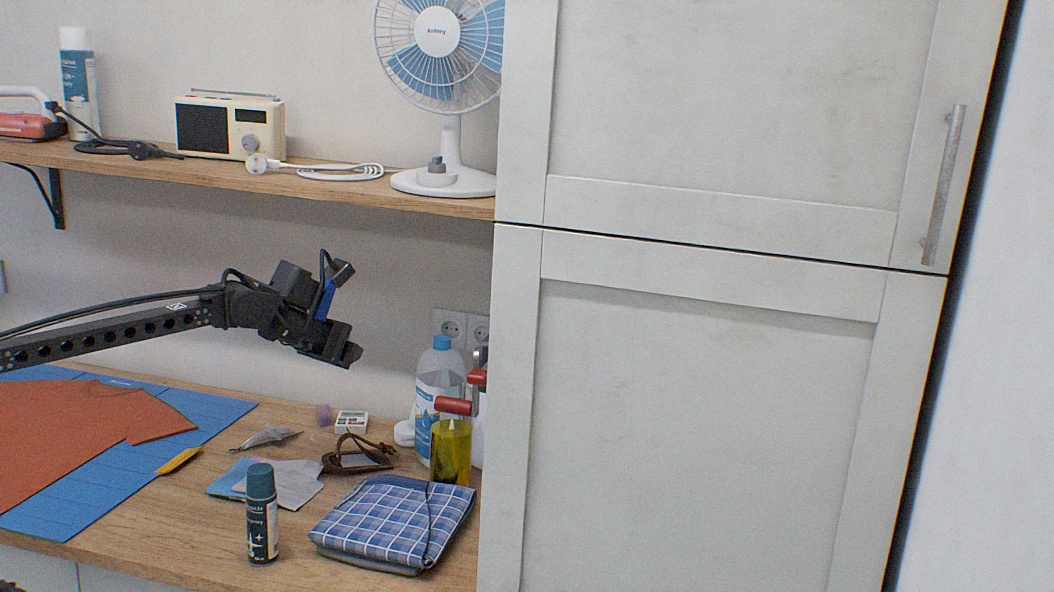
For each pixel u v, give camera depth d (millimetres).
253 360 1935
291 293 1347
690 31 922
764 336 993
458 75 1477
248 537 1340
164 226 1898
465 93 1637
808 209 934
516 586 1169
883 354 956
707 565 1094
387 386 1862
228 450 1690
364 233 1775
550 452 1108
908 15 865
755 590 1086
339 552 1368
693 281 989
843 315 955
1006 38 884
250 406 1869
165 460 1630
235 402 1883
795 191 940
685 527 1087
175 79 1790
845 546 1030
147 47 1787
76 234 1966
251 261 1864
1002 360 279
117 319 1197
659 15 926
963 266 927
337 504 1452
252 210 1829
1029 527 248
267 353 1920
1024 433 257
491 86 1620
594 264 1014
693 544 1091
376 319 1824
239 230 1851
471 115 1646
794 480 1032
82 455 1622
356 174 1612
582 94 971
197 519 1460
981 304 301
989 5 837
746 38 910
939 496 322
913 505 1002
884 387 965
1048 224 256
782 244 951
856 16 877
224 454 1674
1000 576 263
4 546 1439
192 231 1883
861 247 930
